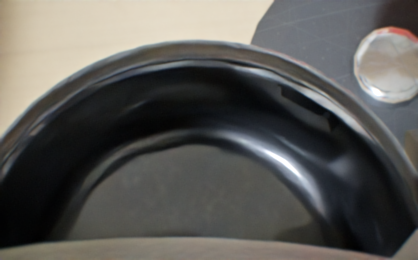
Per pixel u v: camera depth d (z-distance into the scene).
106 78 0.145
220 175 0.182
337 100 0.144
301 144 0.173
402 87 0.316
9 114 0.346
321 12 0.343
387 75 0.317
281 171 0.182
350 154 0.155
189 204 0.182
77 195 0.181
